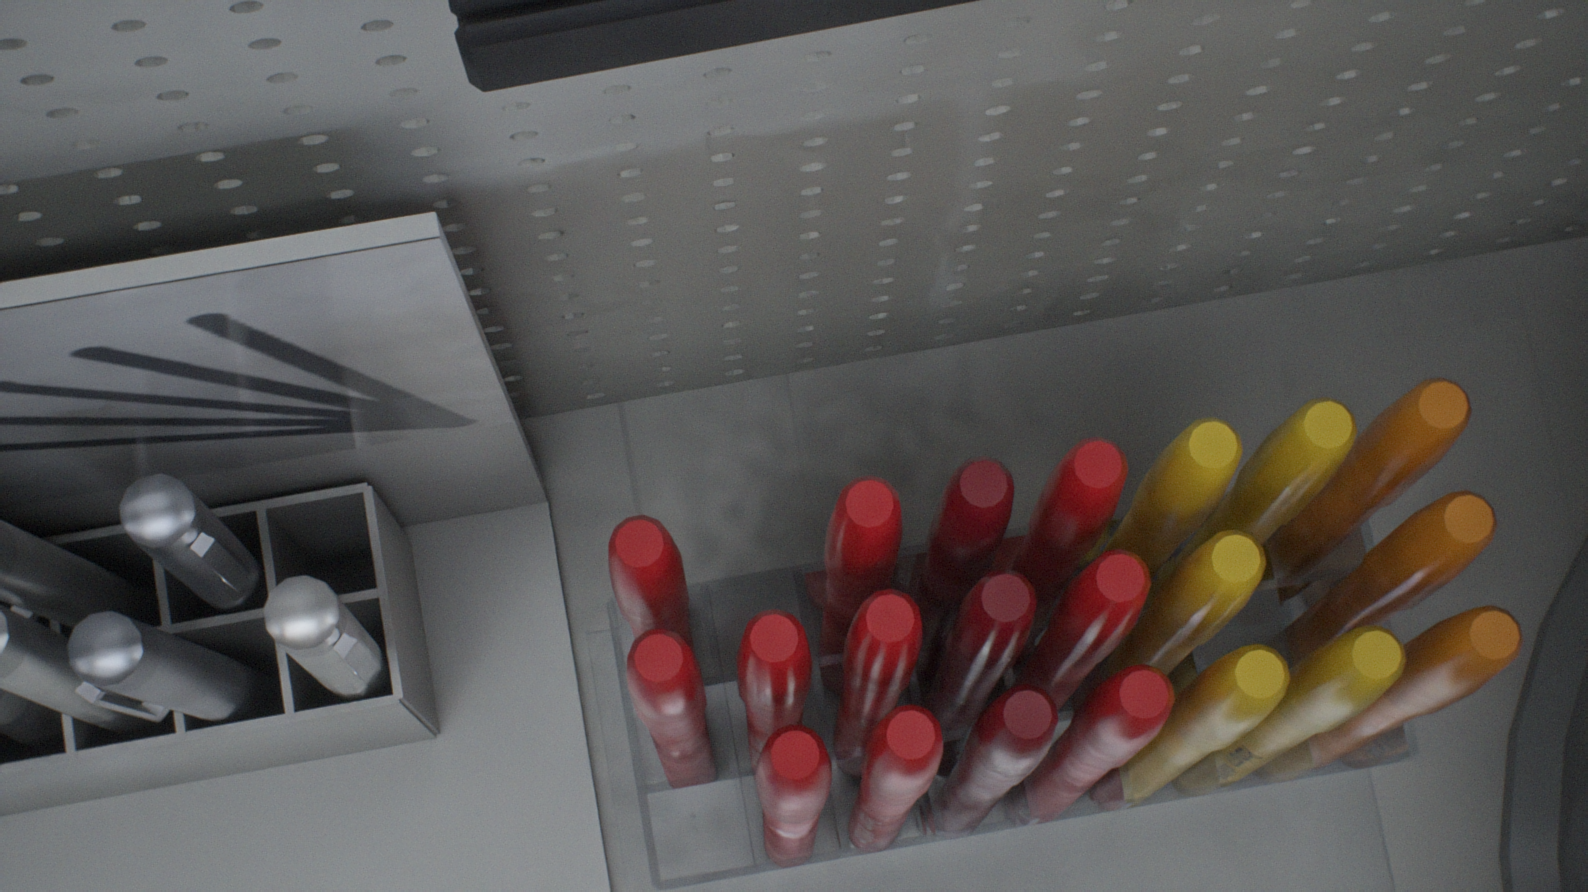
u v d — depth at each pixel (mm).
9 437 449
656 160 429
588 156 422
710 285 502
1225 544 401
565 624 566
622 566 401
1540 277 581
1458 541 401
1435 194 529
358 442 492
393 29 360
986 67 414
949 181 466
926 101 424
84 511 508
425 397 470
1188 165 482
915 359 578
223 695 488
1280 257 555
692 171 437
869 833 510
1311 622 492
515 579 567
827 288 518
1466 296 580
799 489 573
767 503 573
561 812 560
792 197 460
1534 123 494
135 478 490
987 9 391
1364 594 451
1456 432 405
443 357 447
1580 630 558
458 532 569
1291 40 427
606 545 572
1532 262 581
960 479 402
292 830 559
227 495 516
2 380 418
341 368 443
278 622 432
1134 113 448
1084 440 404
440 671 564
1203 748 442
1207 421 404
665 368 557
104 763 515
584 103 399
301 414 467
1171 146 469
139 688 442
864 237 490
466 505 560
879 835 510
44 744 524
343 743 545
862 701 457
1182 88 440
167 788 561
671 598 423
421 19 359
